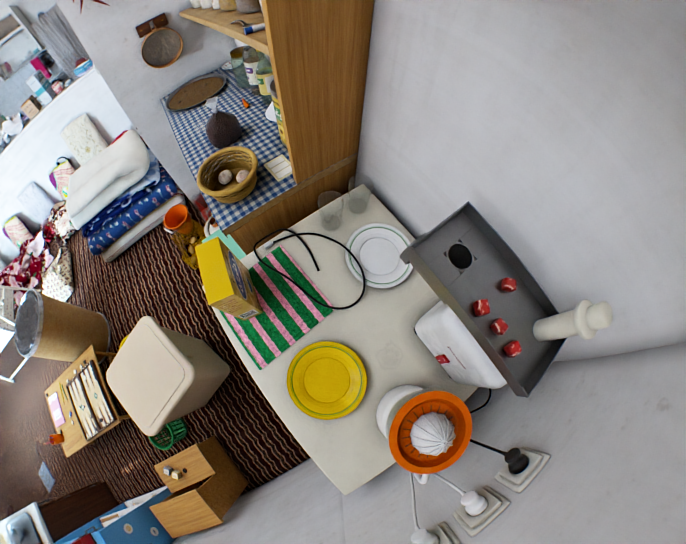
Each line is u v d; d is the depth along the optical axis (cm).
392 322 61.2
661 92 7.6
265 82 70.5
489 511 21.5
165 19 56.0
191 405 101.3
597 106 15.6
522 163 31.3
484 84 28.1
